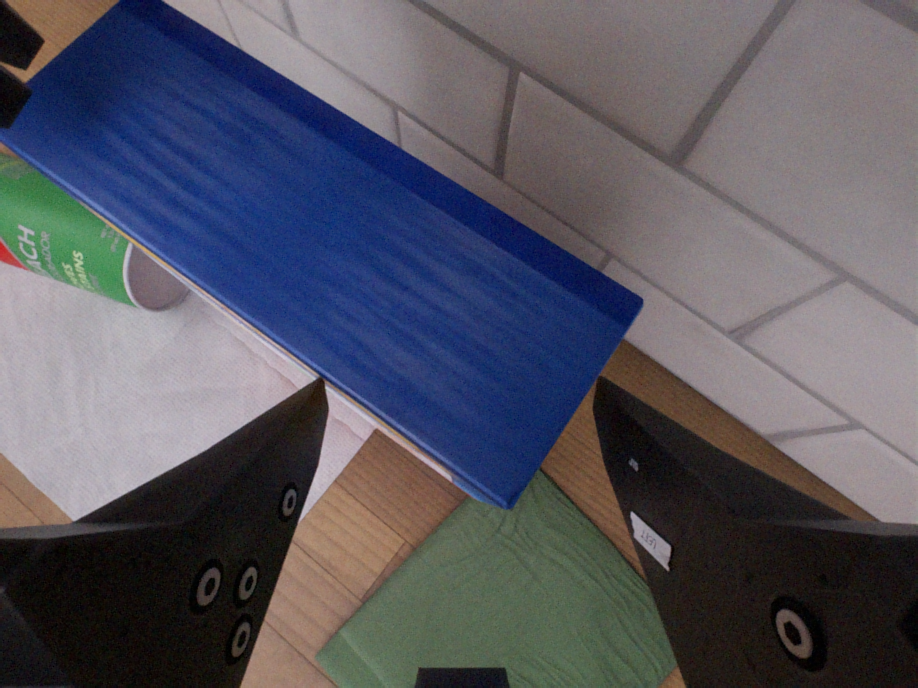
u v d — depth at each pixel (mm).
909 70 123
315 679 283
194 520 75
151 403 320
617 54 170
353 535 303
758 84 148
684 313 267
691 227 212
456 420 107
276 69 347
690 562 85
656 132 186
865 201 155
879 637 51
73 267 285
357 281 116
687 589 87
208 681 81
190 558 74
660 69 165
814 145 152
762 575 68
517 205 287
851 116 139
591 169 223
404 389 108
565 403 108
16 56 134
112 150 125
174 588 71
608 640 282
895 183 146
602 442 120
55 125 126
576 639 282
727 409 321
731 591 75
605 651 280
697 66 156
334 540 302
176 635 72
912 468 246
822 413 260
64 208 281
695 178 193
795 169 162
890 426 232
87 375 324
